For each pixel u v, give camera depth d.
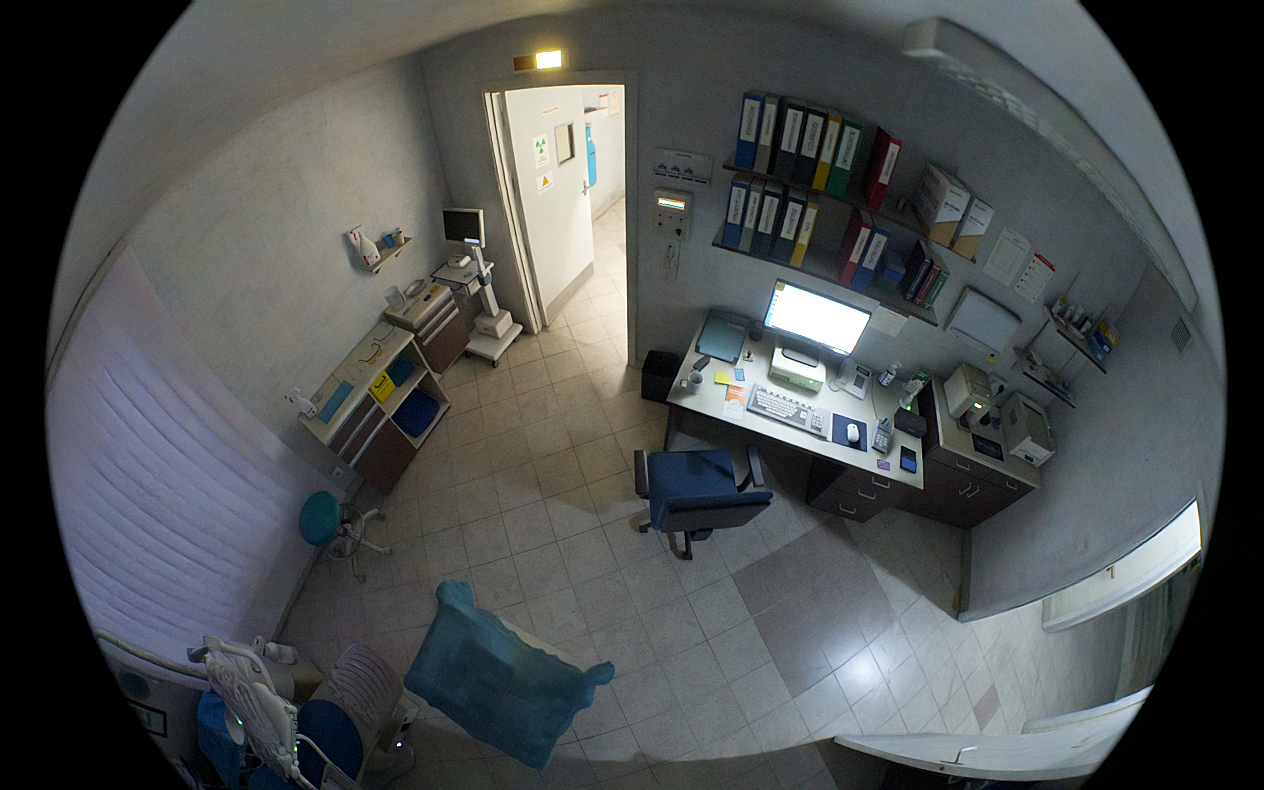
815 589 1.894
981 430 1.517
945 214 0.913
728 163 1.257
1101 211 0.478
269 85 0.381
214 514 0.973
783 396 1.828
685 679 1.618
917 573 1.862
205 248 0.738
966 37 0.221
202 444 0.903
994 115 0.652
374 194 1.651
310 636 1.487
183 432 0.779
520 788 1.148
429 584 1.883
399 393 2.159
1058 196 0.656
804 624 1.768
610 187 4.562
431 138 1.833
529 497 2.281
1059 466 1.138
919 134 0.948
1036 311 1.105
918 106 0.856
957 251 0.980
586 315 3.324
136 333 0.413
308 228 1.320
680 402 1.833
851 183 1.275
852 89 0.959
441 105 1.647
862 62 0.841
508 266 2.635
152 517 0.516
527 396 2.769
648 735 1.414
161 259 0.487
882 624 1.694
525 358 3.005
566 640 1.752
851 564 1.967
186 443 0.798
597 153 3.894
